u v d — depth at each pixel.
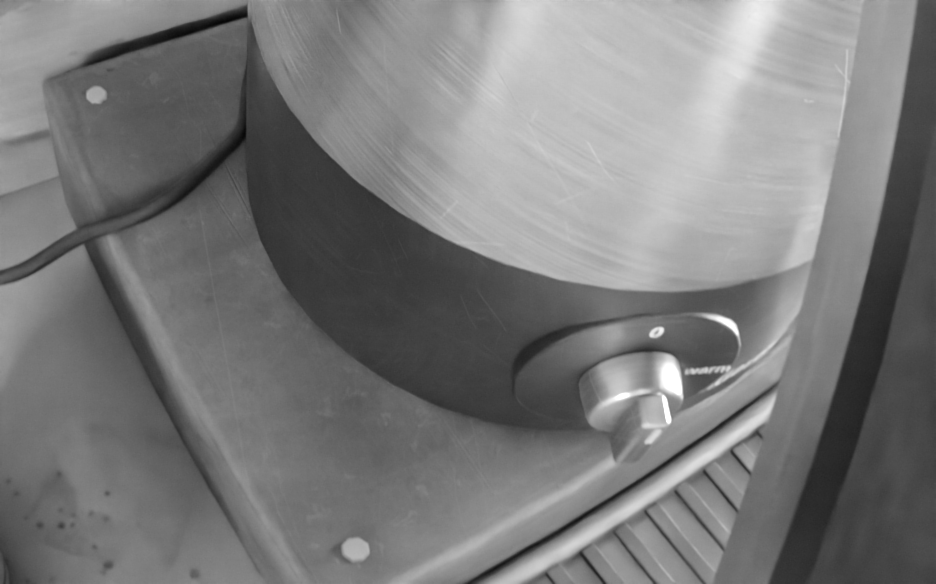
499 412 0.297
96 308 0.412
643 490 0.358
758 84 0.195
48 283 0.417
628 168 0.215
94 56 0.426
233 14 0.459
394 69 0.228
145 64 0.411
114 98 0.394
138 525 0.340
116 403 0.379
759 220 0.228
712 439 0.378
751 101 0.198
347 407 0.309
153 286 0.333
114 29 0.423
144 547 0.333
